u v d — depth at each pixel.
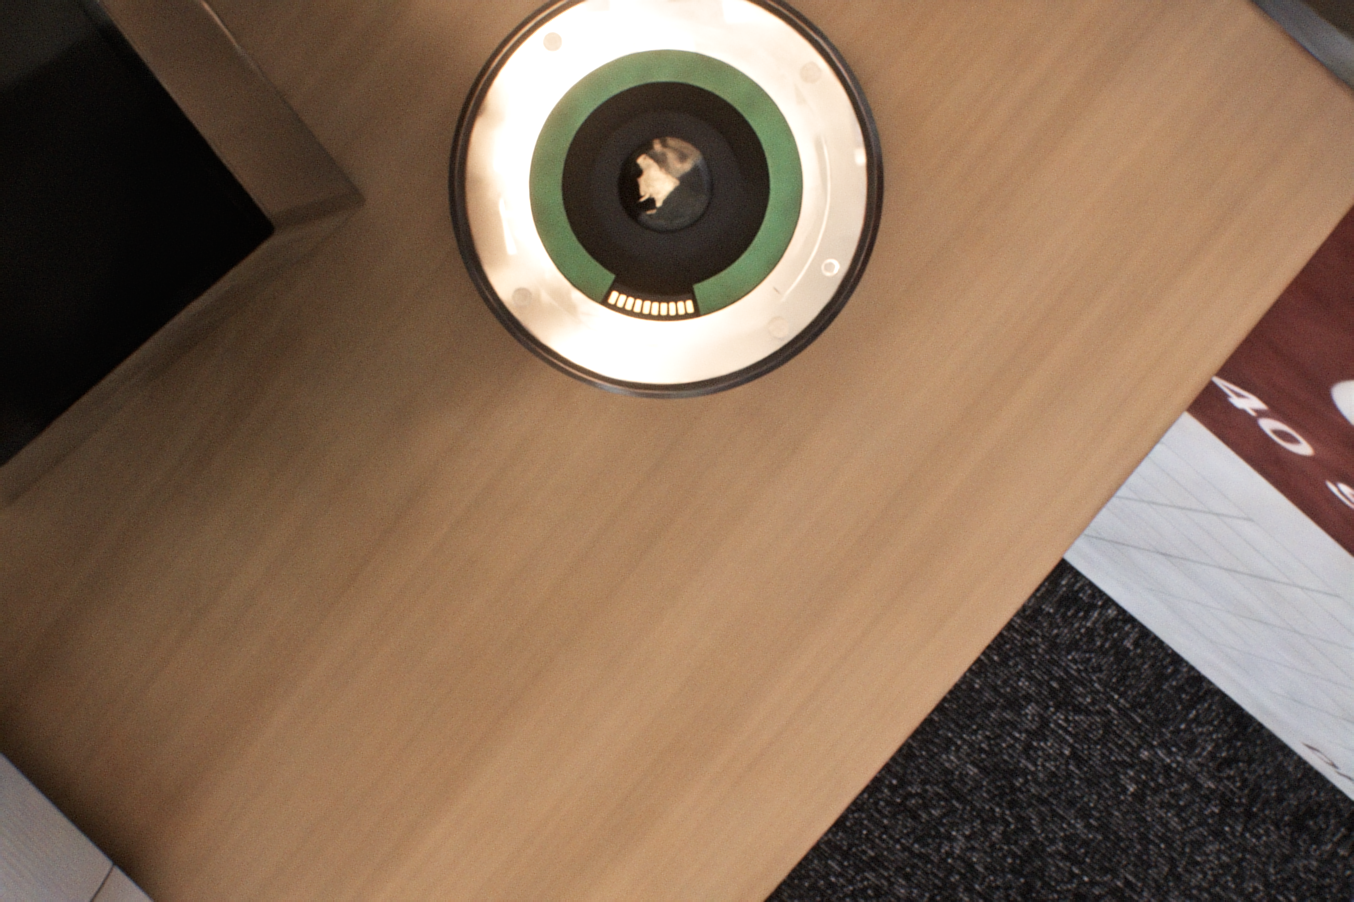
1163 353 0.334
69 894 0.315
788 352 0.316
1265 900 1.170
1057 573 1.138
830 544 0.338
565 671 0.340
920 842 1.160
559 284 0.307
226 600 0.338
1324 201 0.330
